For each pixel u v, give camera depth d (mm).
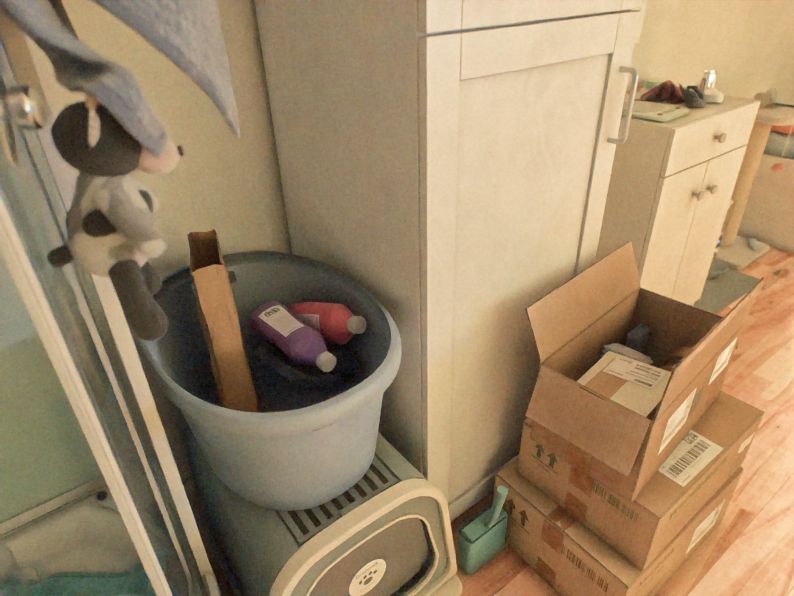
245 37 1089
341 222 1071
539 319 1014
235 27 1070
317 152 1053
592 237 1167
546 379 1011
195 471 1160
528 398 1300
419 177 826
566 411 987
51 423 1114
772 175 2491
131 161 489
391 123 831
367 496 961
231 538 1029
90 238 498
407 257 922
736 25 2231
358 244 1045
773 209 2534
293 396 1186
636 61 1916
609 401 930
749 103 1709
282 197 1280
